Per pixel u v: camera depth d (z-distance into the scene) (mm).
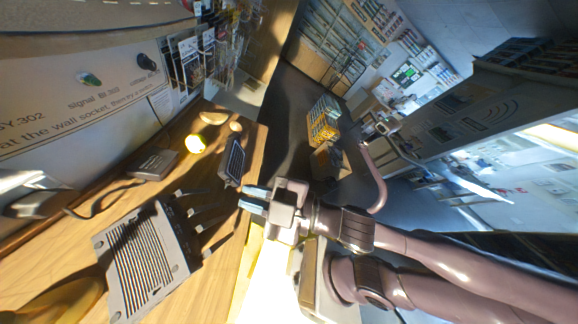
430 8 3320
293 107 3167
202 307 400
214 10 614
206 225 416
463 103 2717
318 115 2694
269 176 1728
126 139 457
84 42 153
